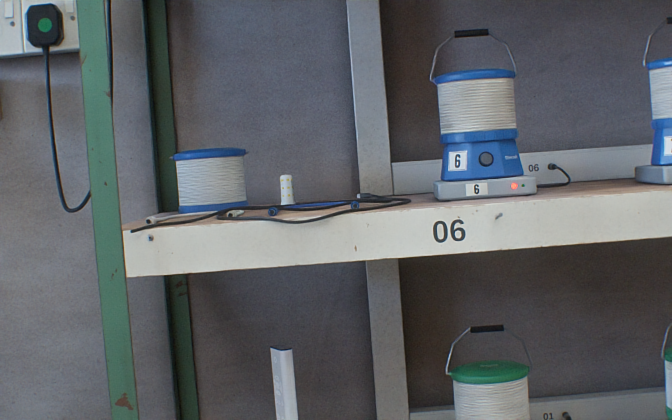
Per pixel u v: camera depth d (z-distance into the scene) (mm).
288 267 1492
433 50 1476
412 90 1480
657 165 1251
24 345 1497
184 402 1493
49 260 1491
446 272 1492
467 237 1084
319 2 1473
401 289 1493
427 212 1083
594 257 1490
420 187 1445
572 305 1493
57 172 1422
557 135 1482
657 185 1182
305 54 1477
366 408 1500
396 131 1482
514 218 1083
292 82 1479
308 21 1474
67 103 1481
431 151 1484
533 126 1481
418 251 1085
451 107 1195
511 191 1167
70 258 1491
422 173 1444
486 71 1177
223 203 1337
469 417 1220
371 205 1216
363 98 1440
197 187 1335
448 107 1199
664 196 1081
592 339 1495
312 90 1479
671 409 1241
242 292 1493
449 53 1476
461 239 1084
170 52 1477
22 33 1438
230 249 1086
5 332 1496
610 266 1490
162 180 1477
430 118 1482
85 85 1080
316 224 1084
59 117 1482
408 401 1499
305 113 1481
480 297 1493
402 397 1459
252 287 1493
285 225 1085
